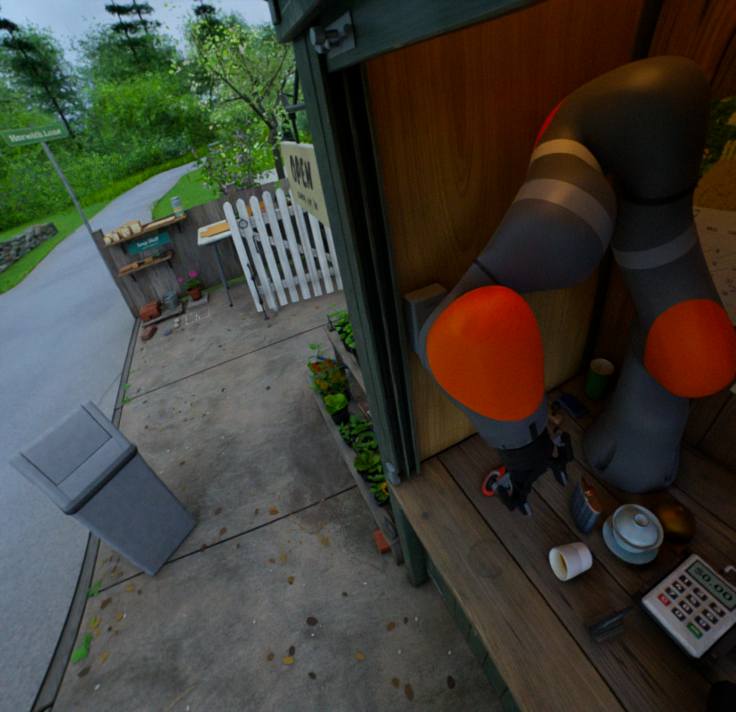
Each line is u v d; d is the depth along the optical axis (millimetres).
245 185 4277
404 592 1387
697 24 542
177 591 1475
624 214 495
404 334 657
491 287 388
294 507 1798
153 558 1522
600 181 391
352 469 1595
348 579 1465
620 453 735
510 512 771
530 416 413
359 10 286
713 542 625
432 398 821
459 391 401
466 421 922
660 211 449
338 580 1466
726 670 499
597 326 989
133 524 1419
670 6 562
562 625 568
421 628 1260
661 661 511
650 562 618
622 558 614
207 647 1281
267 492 1890
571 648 539
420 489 861
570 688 501
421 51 460
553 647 544
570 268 410
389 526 1316
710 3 525
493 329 358
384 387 742
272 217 2948
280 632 1306
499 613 604
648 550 578
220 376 2780
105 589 1520
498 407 394
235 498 1878
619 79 392
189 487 1964
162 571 1558
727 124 547
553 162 425
